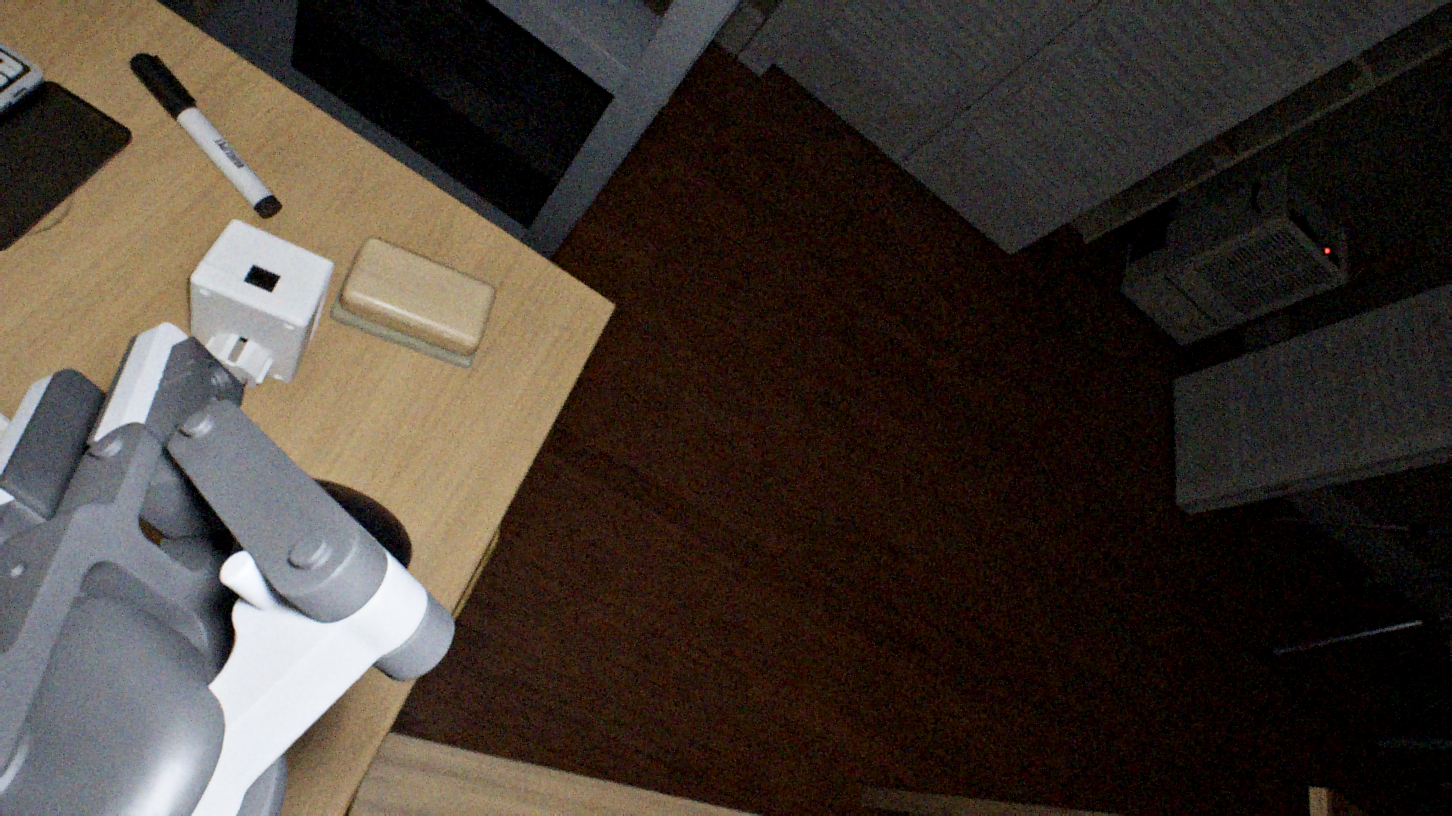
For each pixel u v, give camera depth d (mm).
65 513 121
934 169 2271
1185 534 2434
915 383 2070
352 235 620
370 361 597
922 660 1800
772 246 1977
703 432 1708
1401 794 2558
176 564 135
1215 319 2594
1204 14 1727
